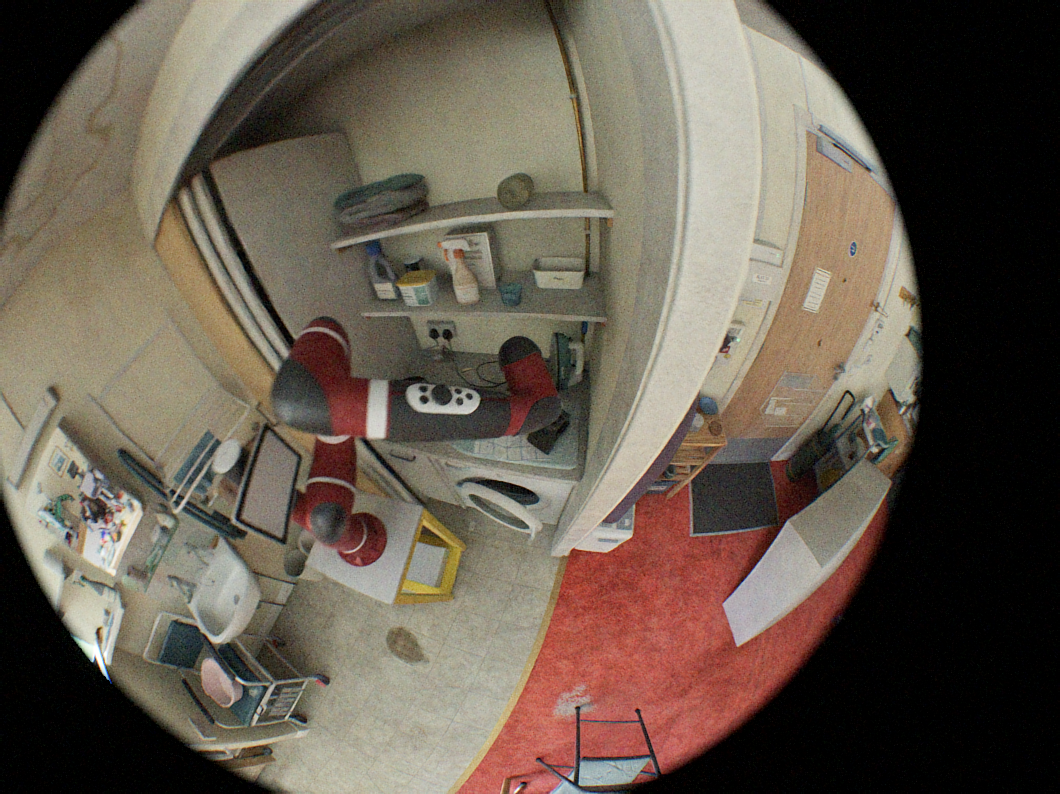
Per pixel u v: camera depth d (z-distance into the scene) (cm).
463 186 84.0
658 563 93.2
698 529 95.3
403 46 49.8
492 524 146.5
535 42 40.2
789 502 62.4
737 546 71.3
